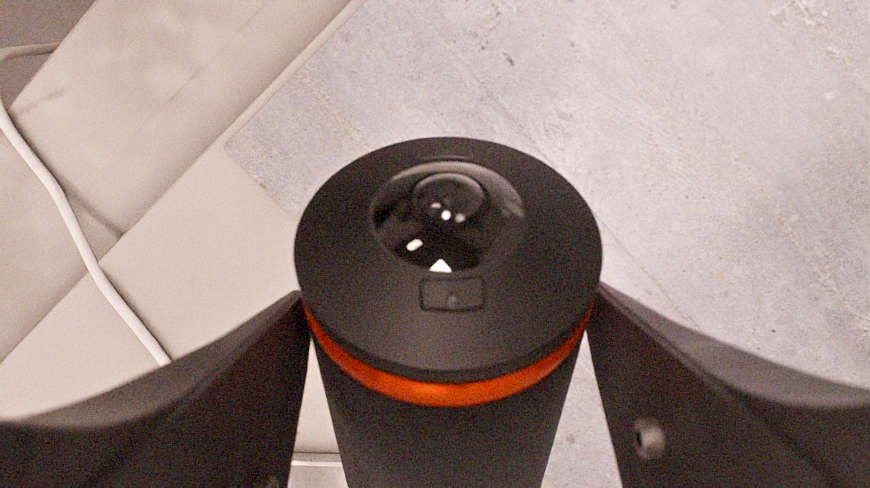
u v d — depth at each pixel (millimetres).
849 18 323
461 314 120
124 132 399
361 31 344
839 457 63
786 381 85
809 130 341
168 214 386
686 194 356
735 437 82
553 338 122
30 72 1297
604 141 351
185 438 87
